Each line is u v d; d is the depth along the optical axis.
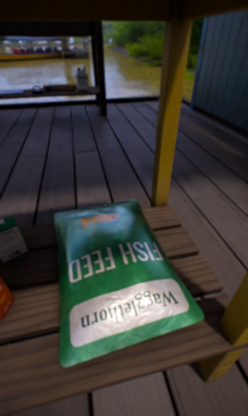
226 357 0.410
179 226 0.638
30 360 0.361
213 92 2.122
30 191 1.172
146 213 0.670
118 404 0.481
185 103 2.758
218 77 2.020
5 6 0.370
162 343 0.380
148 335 0.344
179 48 0.454
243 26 1.658
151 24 18.345
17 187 1.206
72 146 1.681
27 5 0.375
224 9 0.301
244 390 0.500
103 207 0.574
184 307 0.372
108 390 0.500
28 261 0.526
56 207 1.058
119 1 0.398
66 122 2.185
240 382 0.511
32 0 0.373
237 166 1.388
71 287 0.384
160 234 0.596
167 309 0.363
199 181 1.244
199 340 0.384
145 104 2.793
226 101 1.958
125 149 1.620
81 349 0.325
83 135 1.872
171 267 0.433
